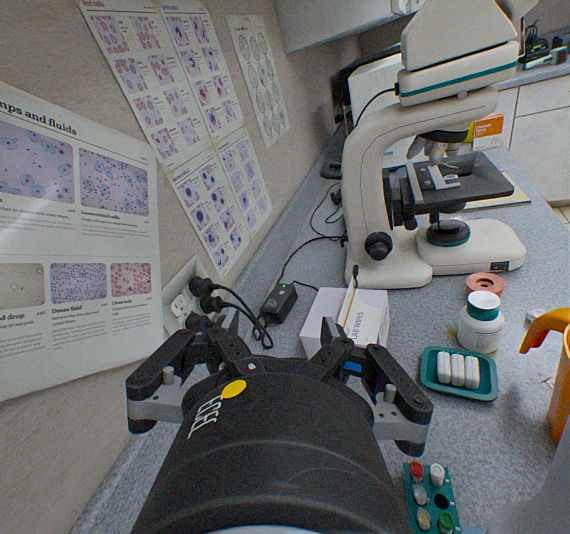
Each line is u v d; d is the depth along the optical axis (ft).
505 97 5.446
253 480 0.193
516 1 1.103
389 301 1.868
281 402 0.268
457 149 1.582
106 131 1.119
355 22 2.579
